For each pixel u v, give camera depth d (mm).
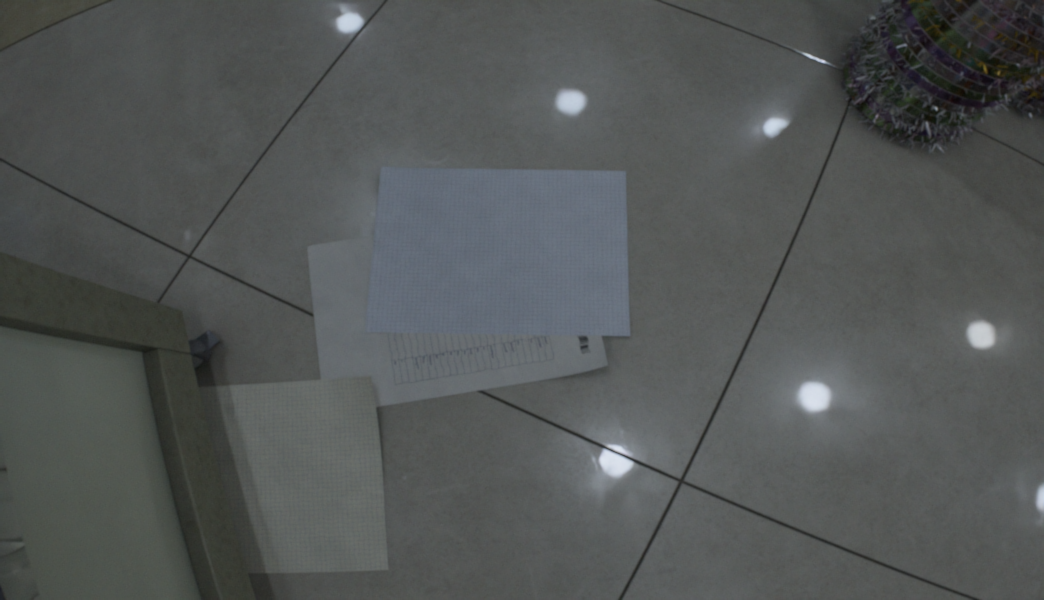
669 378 564
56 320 350
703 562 518
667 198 615
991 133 637
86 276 598
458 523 530
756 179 620
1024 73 471
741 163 625
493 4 686
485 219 609
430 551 523
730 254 598
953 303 582
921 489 532
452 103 648
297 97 653
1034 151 632
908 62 539
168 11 695
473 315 581
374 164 628
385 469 544
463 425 554
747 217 608
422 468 544
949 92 532
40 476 308
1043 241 600
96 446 369
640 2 685
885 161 626
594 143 633
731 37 671
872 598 505
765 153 629
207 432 491
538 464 544
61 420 344
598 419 554
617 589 513
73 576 299
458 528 529
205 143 639
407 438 551
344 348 574
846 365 566
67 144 644
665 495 535
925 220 607
